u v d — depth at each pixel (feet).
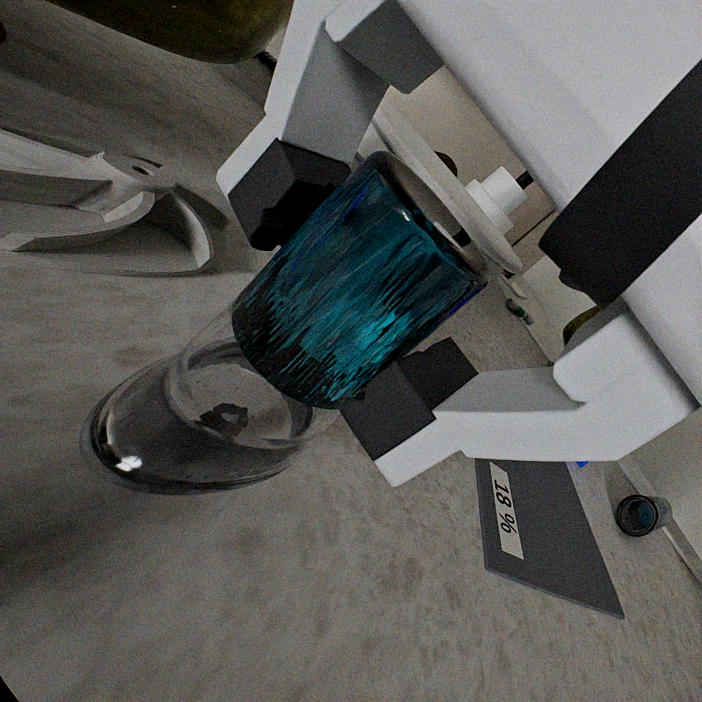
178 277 0.260
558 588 0.380
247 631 0.169
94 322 0.204
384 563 0.242
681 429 1.770
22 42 0.322
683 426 1.776
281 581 0.187
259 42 0.319
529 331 1.603
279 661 0.171
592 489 0.789
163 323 0.229
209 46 0.281
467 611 0.267
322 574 0.204
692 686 0.452
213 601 0.167
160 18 0.246
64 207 0.232
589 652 0.341
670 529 1.007
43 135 0.261
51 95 0.299
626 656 0.383
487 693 0.235
